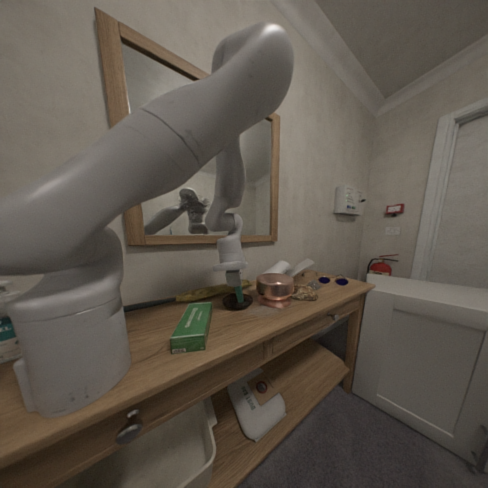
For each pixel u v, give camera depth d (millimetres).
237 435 455
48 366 156
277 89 195
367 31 694
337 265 1127
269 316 373
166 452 418
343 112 915
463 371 471
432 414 531
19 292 258
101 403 180
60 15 325
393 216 1081
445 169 883
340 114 902
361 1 605
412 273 1030
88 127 369
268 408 506
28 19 306
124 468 390
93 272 201
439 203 921
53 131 341
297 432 564
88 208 141
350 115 959
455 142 873
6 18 293
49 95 332
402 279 744
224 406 534
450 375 491
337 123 898
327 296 495
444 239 950
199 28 464
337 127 903
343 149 967
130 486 362
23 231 125
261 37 154
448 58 802
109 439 202
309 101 752
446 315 477
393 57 796
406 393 572
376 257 1214
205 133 170
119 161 141
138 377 213
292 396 565
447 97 855
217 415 507
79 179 134
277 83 189
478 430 462
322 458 498
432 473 465
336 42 728
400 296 545
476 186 837
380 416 613
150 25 404
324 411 632
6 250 123
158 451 421
